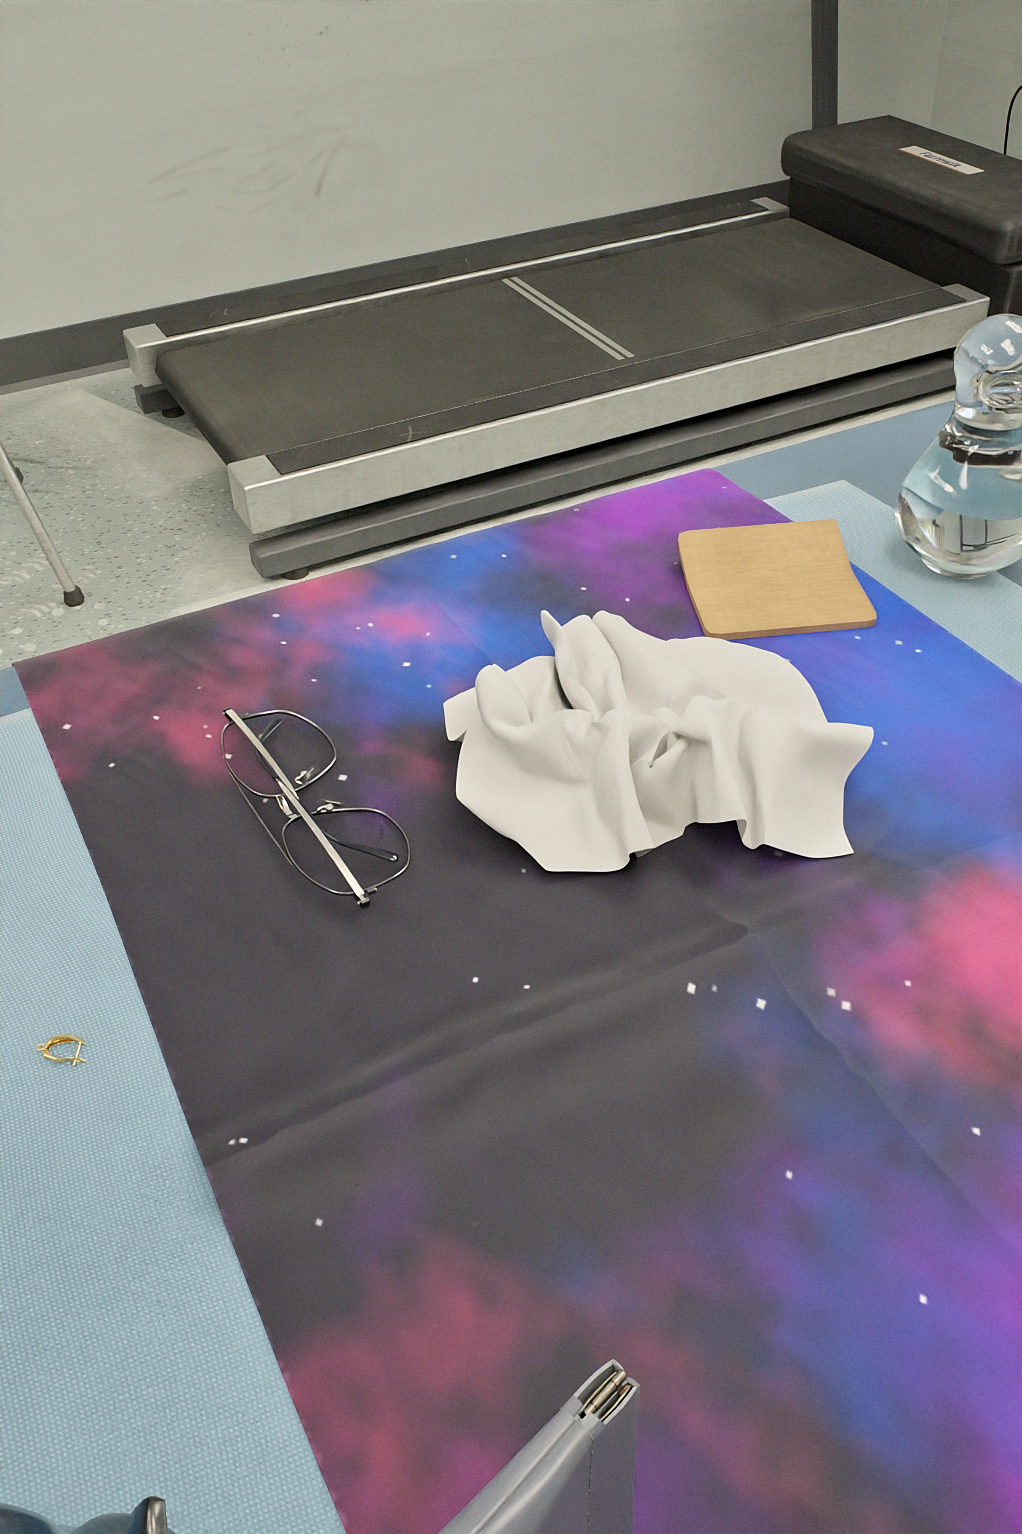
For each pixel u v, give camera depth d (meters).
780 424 2.339
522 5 2.675
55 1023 0.469
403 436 2.050
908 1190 0.409
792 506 0.734
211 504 2.258
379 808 0.550
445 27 2.631
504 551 0.708
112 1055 0.457
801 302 2.443
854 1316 0.379
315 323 2.432
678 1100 0.436
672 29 2.849
